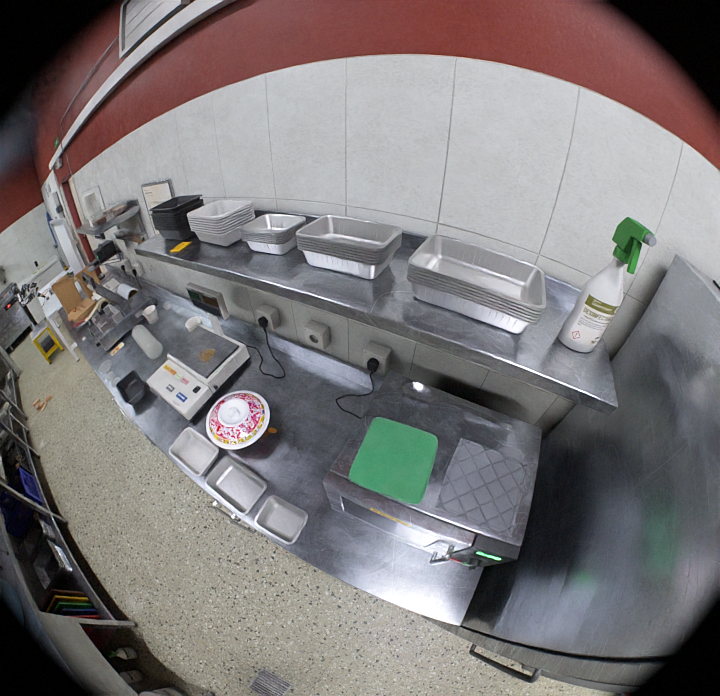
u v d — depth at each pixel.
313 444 0.978
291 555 1.393
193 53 0.450
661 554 0.168
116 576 1.047
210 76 0.515
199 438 0.934
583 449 0.555
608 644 0.142
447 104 0.412
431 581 0.653
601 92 0.234
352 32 0.349
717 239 0.228
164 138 0.745
